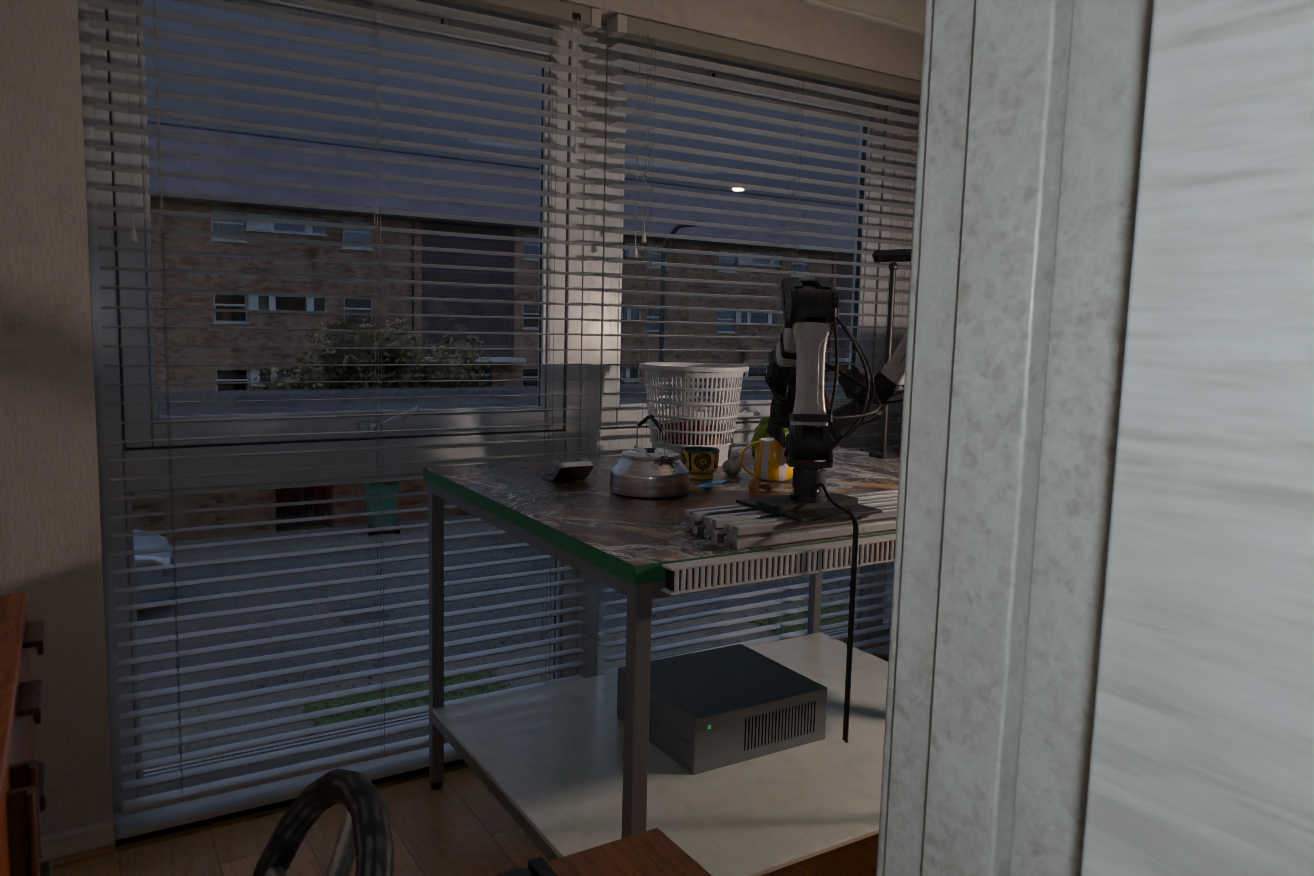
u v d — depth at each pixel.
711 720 2.119
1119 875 0.258
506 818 2.337
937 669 0.350
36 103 1.933
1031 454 0.318
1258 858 0.227
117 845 2.168
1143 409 0.247
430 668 2.439
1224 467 0.230
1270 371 0.220
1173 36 0.236
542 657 2.743
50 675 2.061
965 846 0.342
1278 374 0.219
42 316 1.980
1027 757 0.331
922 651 0.370
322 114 2.249
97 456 2.062
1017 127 0.311
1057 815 0.322
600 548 1.587
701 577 1.513
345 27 2.263
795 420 1.758
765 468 2.297
